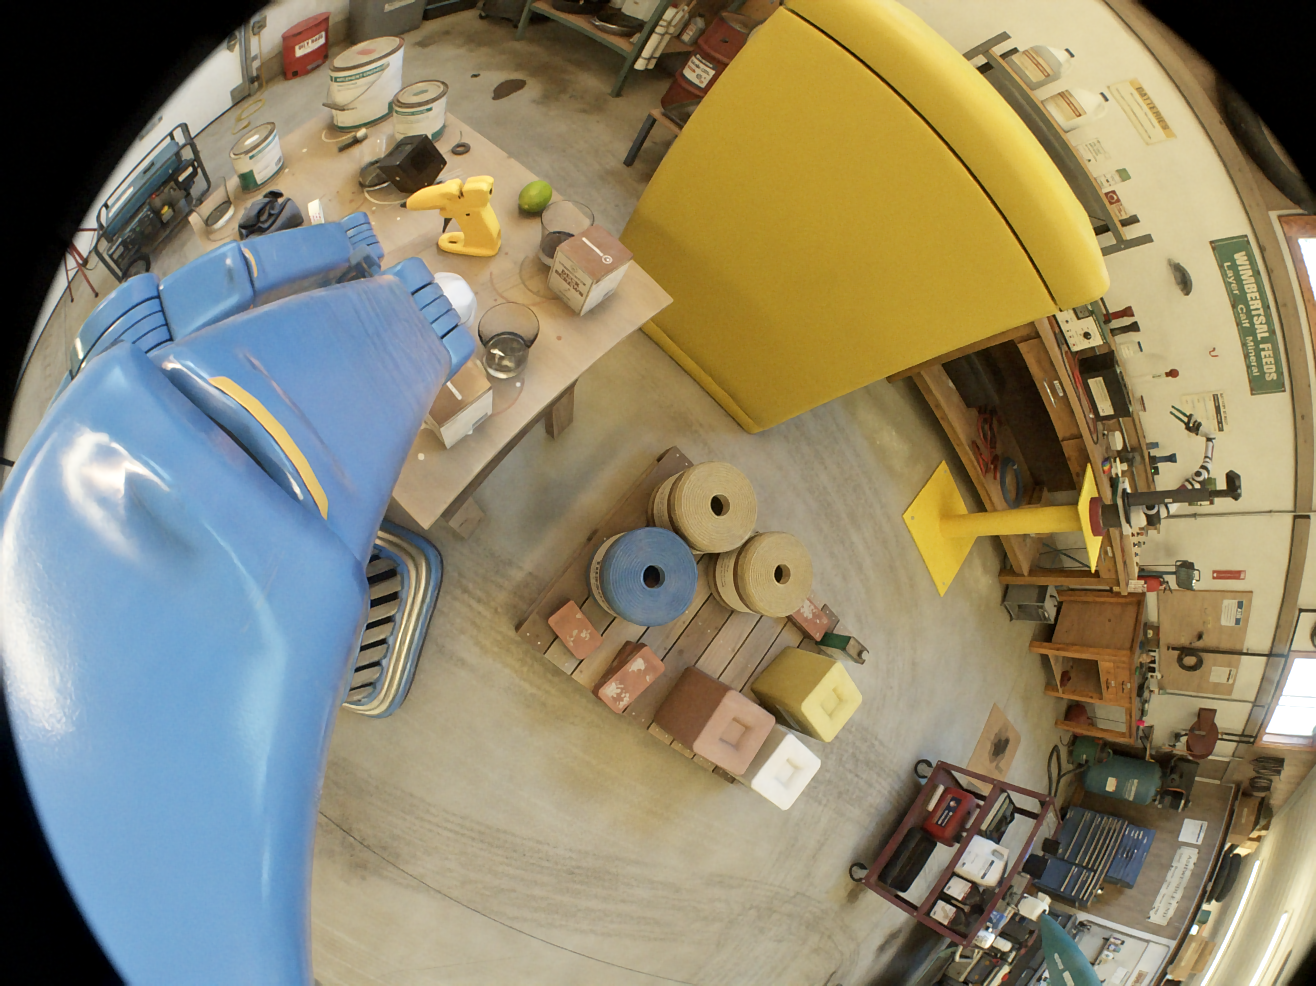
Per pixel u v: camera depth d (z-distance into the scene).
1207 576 1.617
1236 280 0.537
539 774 1.286
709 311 1.187
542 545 1.304
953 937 1.238
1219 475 1.229
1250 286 0.478
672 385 1.491
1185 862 1.998
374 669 0.835
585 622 1.190
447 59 0.872
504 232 0.557
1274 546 1.018
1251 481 1.034
